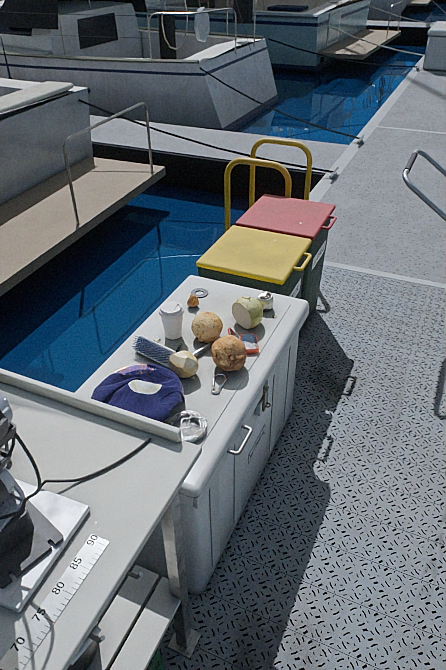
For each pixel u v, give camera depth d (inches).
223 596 70.90
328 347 113.60
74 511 40.55
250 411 67.78
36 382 51.40
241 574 73.31
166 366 71.62
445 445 91.29
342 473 86.85
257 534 78.20
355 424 95.54
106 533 39.72
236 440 64.98
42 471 44.47
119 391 63.80
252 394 67.96
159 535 66.00
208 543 67.71
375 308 125.24
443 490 83.90
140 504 41.72
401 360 109.86
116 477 43.86
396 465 88.00
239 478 73.56
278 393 84.30
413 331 117.73
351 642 66.04
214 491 63.93
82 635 33.93
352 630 67.18
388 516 80.29
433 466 87.72
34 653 33.09
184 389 68.48
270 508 81.73
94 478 43.81
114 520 40.60
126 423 48.27
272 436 86.93
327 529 78.68
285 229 102.20
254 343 75.99
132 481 43.51
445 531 78.13
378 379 105.15
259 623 68.03
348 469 87.49
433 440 92.23
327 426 95.25
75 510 40.62
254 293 86.99
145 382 64.52
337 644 65.87
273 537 77.77
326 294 130.48
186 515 60.77
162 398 63.81
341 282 134.91
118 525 40.25
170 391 64.37
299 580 72.50
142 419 47.21
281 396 86.89
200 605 69.99
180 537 53.17
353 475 86.75
